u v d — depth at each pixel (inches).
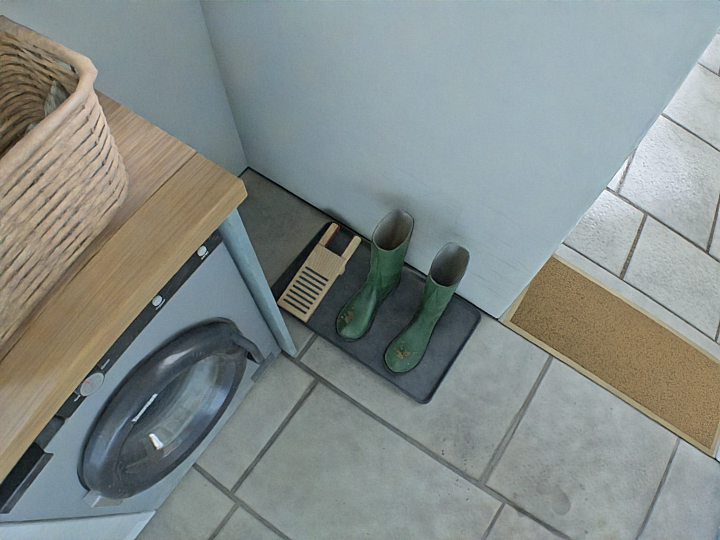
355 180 52.84
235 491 49.03
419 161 43.09
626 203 66.94
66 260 21.18
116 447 27.88
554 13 24.05
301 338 56.76
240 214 64.16
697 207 67.26
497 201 40.77
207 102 52.52
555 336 57.32
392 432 52.26
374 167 48.42
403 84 36.31
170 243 22.08
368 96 40.01
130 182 23.63
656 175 69.68
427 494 49.23
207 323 35.19
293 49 40.65
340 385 54.41
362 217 59.00
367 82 38.61
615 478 49.78
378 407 53.38
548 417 53.07
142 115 45.01
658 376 55.06
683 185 69.09
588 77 25.98
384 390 54.25
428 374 54.84
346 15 33.72
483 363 55.87
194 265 28.34
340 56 37.90
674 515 47.49
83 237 21.07
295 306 57.03
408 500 48.93
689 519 47.15
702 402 53.45
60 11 30.78
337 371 55.11
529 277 46.96
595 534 47.01
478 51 29.53
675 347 56.79
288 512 48.06
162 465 37.88
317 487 49.34
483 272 51.71
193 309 31.46
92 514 33.25
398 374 53.95
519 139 33.55
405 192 48.65
